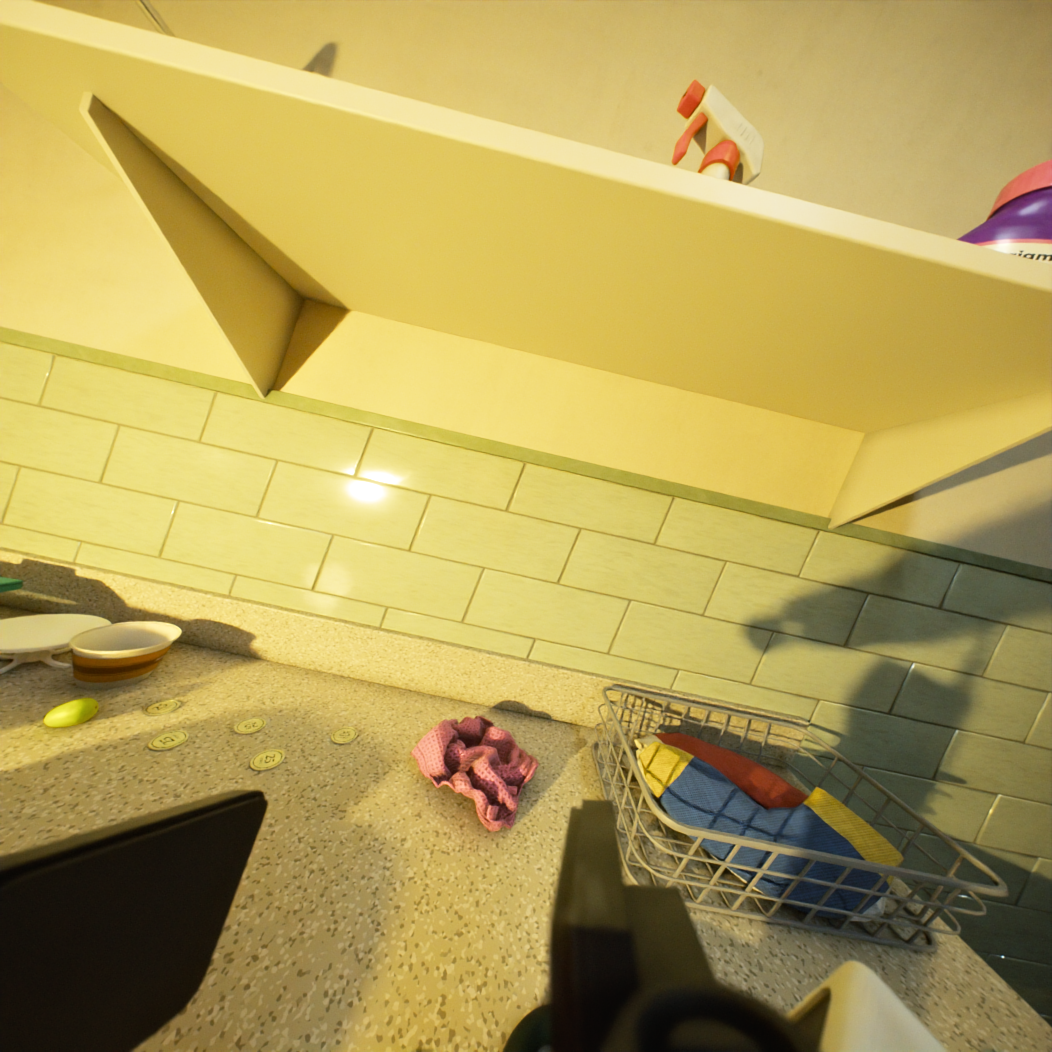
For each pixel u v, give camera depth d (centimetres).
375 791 28.9
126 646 37.2
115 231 42.0
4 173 41.4
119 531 43.8
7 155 41.3
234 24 40.8
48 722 27.5
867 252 20.9
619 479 44.1
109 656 32.2
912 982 23.6
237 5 40.7
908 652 46.5
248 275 35.2
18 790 23.0
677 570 45.3
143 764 26.7
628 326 33.5
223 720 32.8
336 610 44.9
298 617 43.5
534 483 44.3
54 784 23.9
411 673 44.2
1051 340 24.2
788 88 42.2
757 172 31.7
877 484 40.6
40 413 42.8
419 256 30.2
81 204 41.7
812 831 29.6
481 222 25.1
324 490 43.9
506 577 45.0
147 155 25.2
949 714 47.1
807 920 25.4
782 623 46.0
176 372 42.4
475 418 44.1
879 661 46.5
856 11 41.8
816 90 42.3
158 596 43.0
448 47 41.3
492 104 41.8
